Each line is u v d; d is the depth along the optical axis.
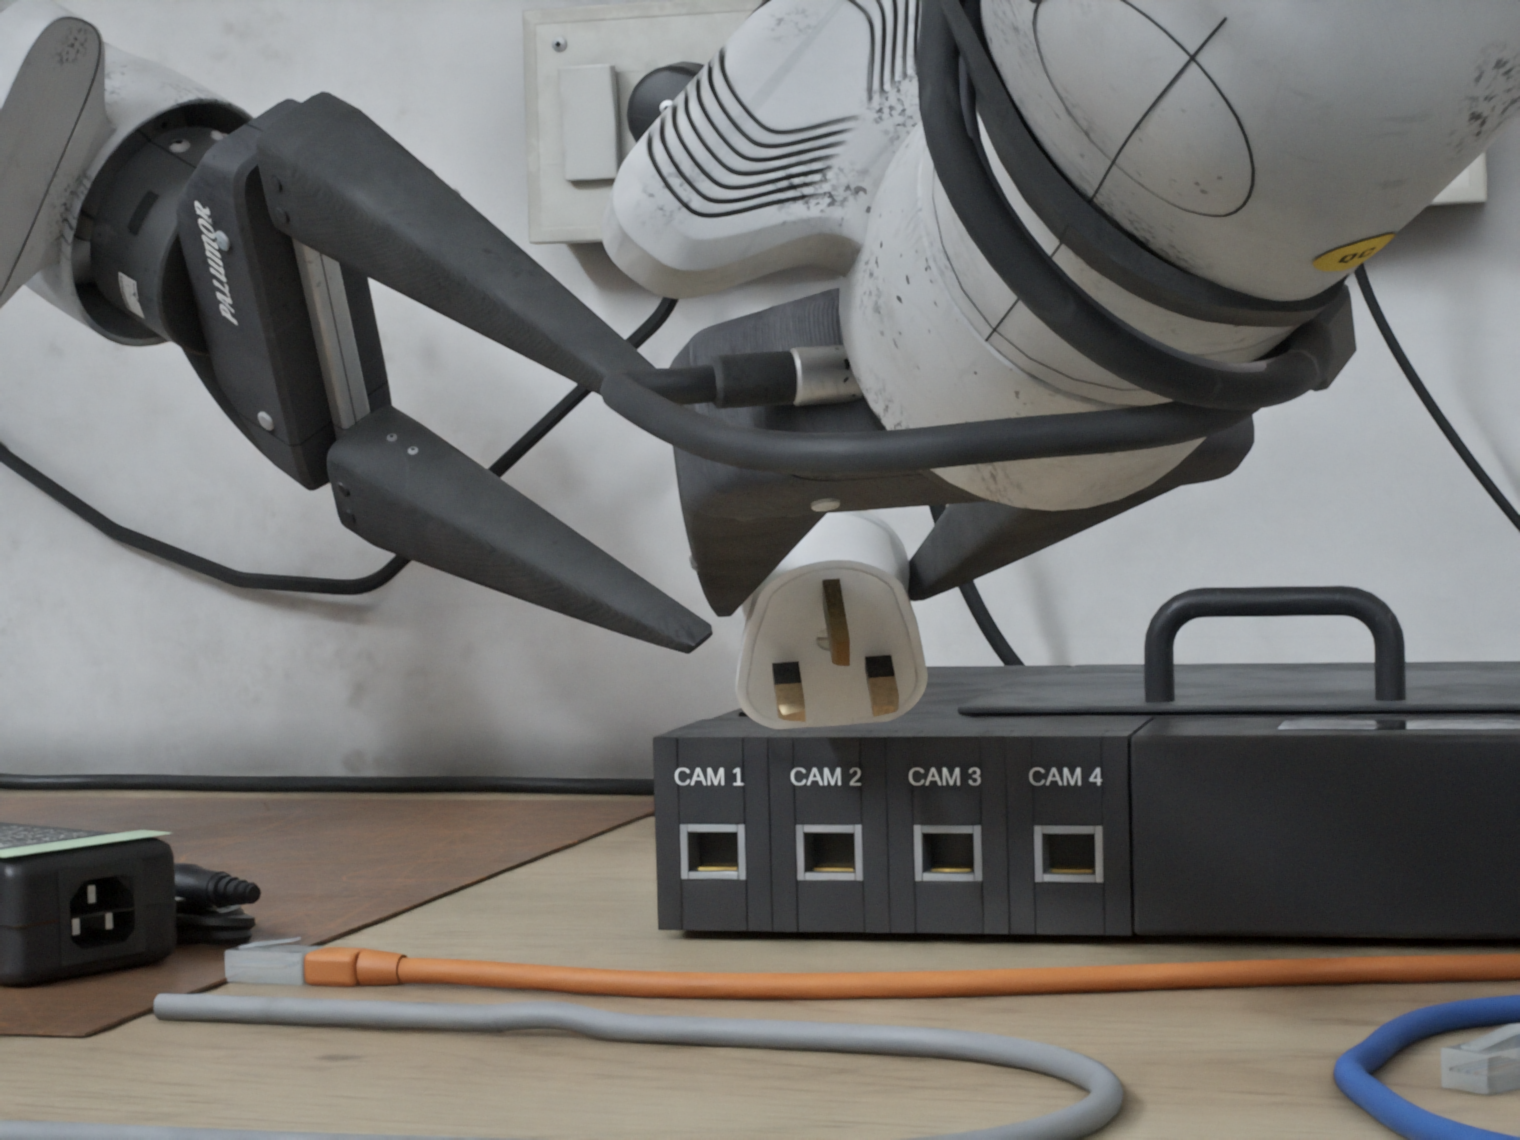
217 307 0.853
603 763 1.168
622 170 0.554
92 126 0.847
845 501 0.619
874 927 0.788
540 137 1.127
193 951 0.796
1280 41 0.380
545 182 1.127
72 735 1.226
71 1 1.211
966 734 0.785
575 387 1.121
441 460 0.865
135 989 0.741
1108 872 0.773
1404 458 1.085
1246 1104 0.590
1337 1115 0.579
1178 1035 0.659
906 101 0.564
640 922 0.835
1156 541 1.109
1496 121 0.401
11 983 0.745
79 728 1.225
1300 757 0.761
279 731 1.202
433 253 0.775
